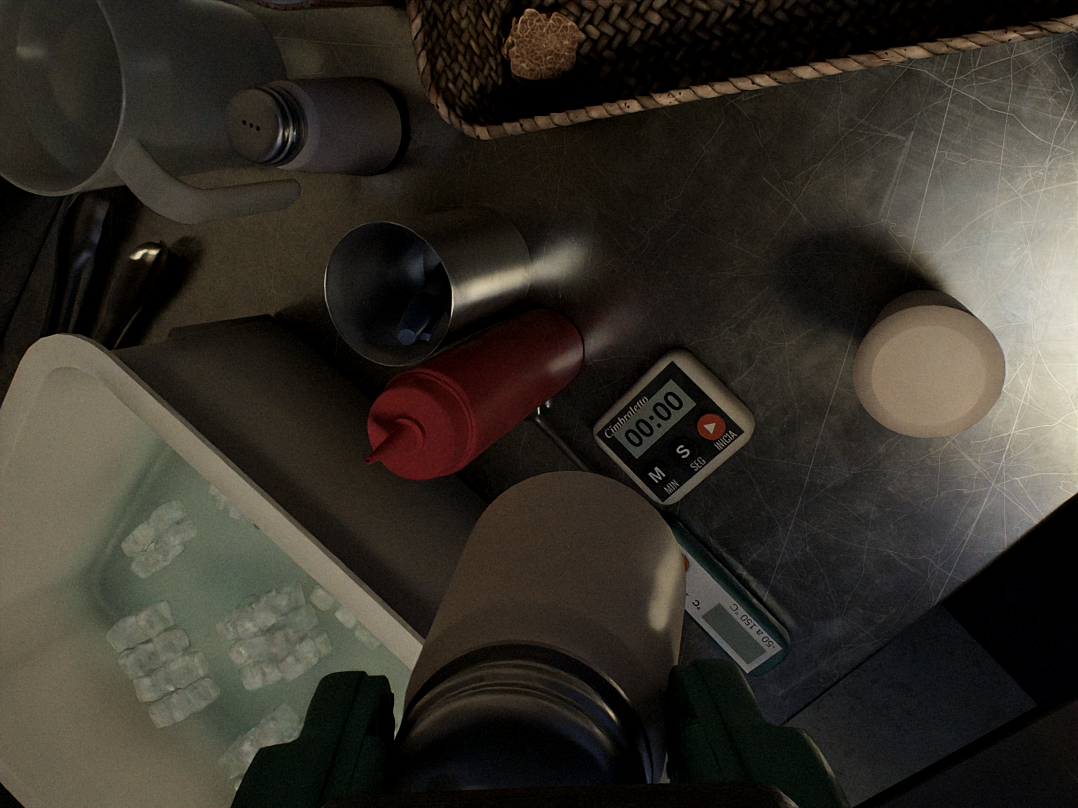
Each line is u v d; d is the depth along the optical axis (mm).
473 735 125
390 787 129
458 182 543
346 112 494
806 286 484
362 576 462
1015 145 432
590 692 131
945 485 486
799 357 496
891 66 443
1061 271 439
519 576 160
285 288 610
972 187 444
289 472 491
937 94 439
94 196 638
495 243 502
